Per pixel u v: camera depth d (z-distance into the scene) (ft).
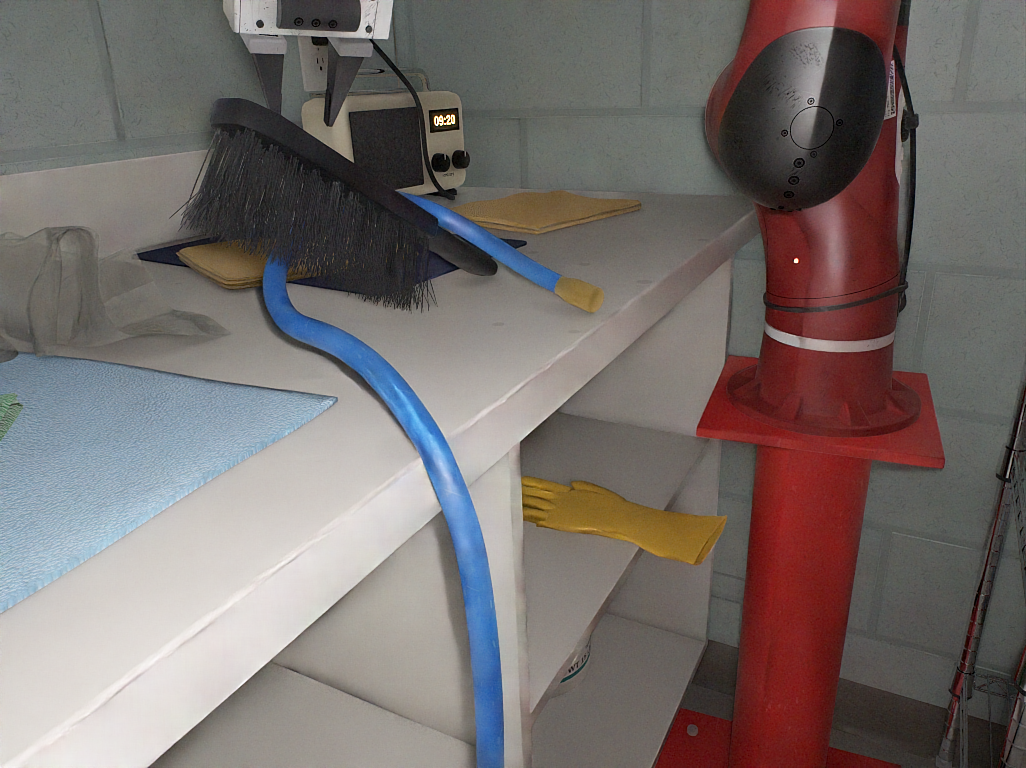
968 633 3.776
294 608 1.018
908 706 4.139
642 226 3.007
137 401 1.496
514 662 2.094
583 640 2.696
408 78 4.269
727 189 3.667
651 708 4.065
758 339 3.847
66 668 0.818
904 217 3.354
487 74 4.041
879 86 1.868
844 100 1.839
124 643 0.852
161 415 1.430
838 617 3.086
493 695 1.285
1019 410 3.329
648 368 4.079
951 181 3.225
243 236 1.441
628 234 2.871
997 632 3.786
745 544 4.281
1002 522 3.516
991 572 3.617
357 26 2.086
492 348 1.729
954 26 3.039
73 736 0.754
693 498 4.222
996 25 2.976
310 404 1.441
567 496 3.443
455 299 2.122
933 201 3.281
